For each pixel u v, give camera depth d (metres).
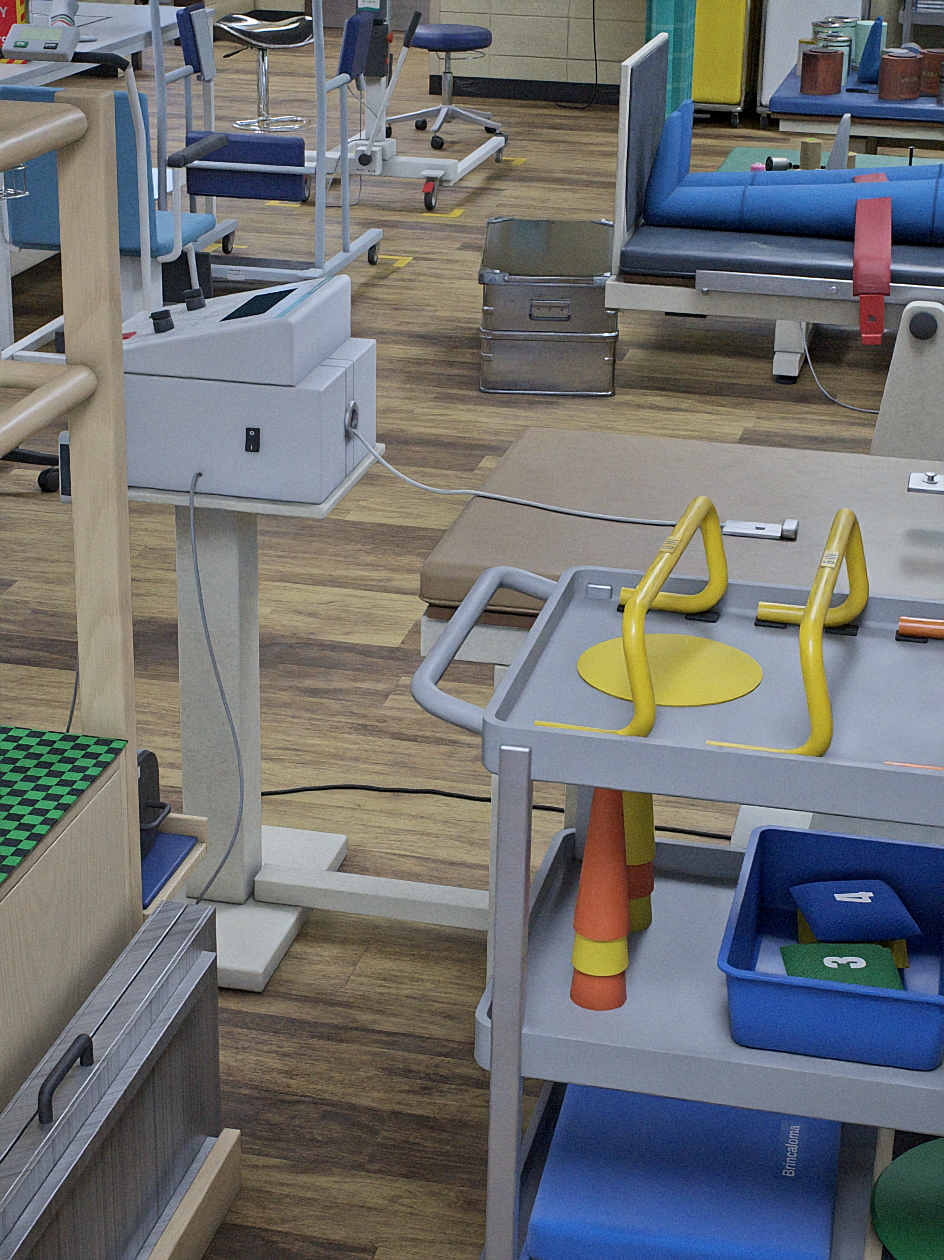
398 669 4.731
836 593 2.632
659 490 3.405
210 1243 2.944
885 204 4.820
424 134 10.791
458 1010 3.488
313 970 3.591
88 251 2.682
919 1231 2.572
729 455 3.575
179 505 3.338
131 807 2.951
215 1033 3.056
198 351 3.267
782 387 6.801
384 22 8.976
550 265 6.666
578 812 2.800
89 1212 2.644
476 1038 2.416
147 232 6.038
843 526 2.479
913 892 2.668
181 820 3.237
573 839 2.817
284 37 9.481
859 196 4.850
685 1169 2.617
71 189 2.659
